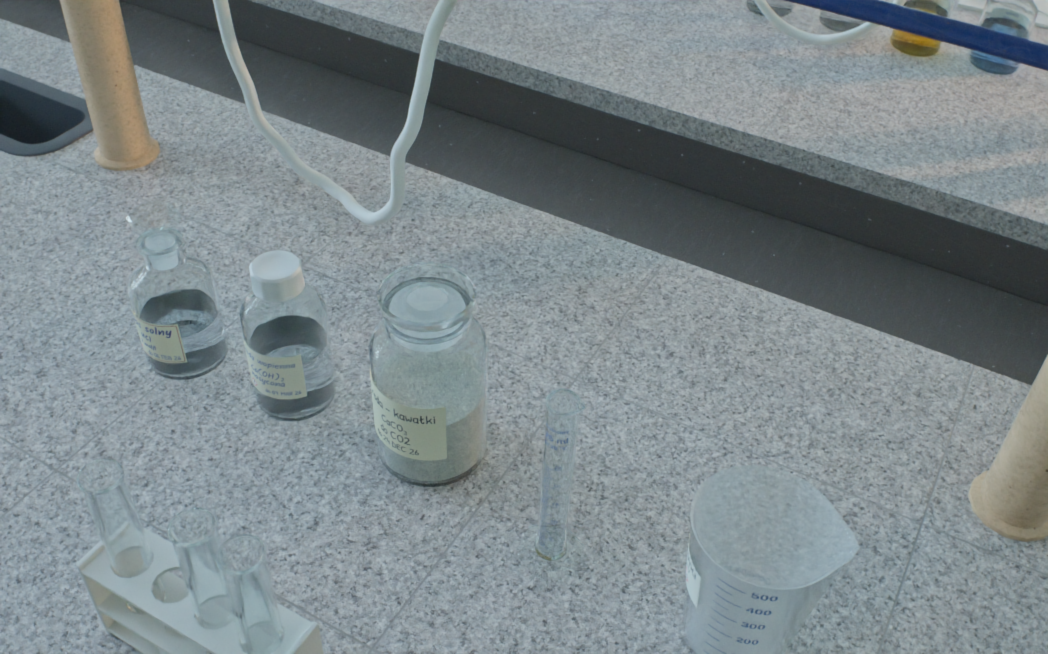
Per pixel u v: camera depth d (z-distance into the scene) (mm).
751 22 1426
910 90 1296
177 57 1492
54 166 1095
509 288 972
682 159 1270
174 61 1483
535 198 1261
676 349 916
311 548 742
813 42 1265
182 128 1161
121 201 1052
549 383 878
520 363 895
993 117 1254
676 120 1242
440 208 1065
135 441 811
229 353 890
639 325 939
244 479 787
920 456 832
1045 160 1184
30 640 676
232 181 1086
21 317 914
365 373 878
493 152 1335
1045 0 1520
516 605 713
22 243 994
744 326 944
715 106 1247
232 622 611
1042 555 761
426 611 706
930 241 1167
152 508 763
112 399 844
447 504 776
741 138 1212
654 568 740
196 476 787
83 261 977
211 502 769
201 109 1194
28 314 917
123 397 846
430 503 776
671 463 815
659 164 1291
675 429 843
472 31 1372
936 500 798
